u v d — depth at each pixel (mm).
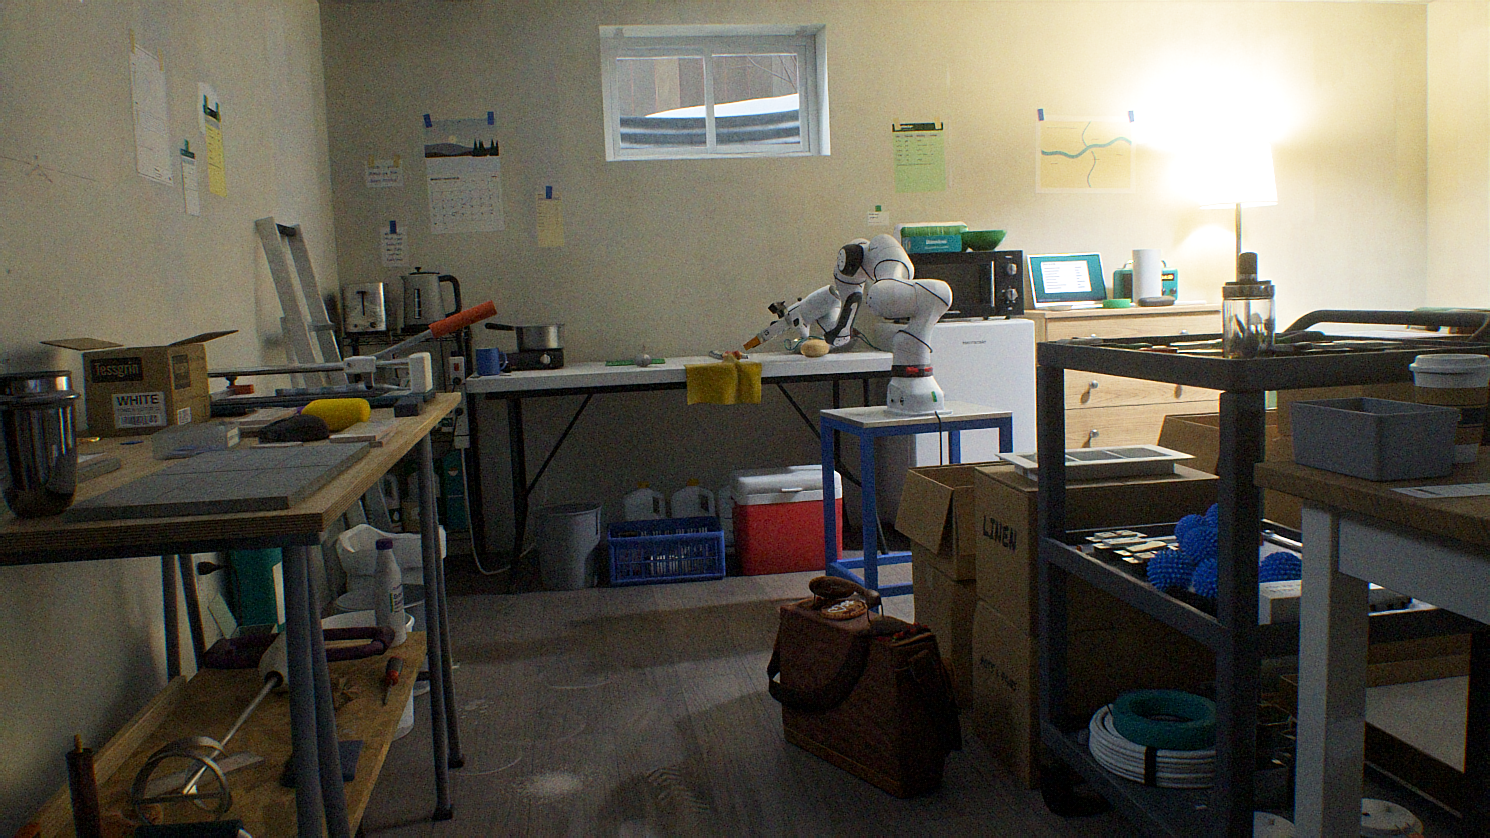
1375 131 4890
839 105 4531
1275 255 4877
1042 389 2002
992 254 4189
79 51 2027
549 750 2480
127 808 1506
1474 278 4719
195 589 2241
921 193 4617
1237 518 1431
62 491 1058
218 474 1205
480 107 4328
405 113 4290
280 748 1764
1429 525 1074
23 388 1025
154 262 2367
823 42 4544
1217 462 2658
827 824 2077
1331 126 4856
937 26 4557
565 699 2797
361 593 2980
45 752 1746
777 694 2447
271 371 2075
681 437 4573
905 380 3298
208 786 1627
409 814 2187
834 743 2315
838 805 2153
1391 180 4925
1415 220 4962
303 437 1582
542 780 2323
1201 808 1741
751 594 3705
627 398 4525
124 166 2224
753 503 3912
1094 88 4680
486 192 4363
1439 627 1491
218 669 2174
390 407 2085
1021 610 2176
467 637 3355
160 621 2280
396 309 4359
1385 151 4906
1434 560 1136
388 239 4327
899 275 3338
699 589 3797
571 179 4407
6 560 1116
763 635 3255
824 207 4564
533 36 4330
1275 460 2473
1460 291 4803
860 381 4659
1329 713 1308
